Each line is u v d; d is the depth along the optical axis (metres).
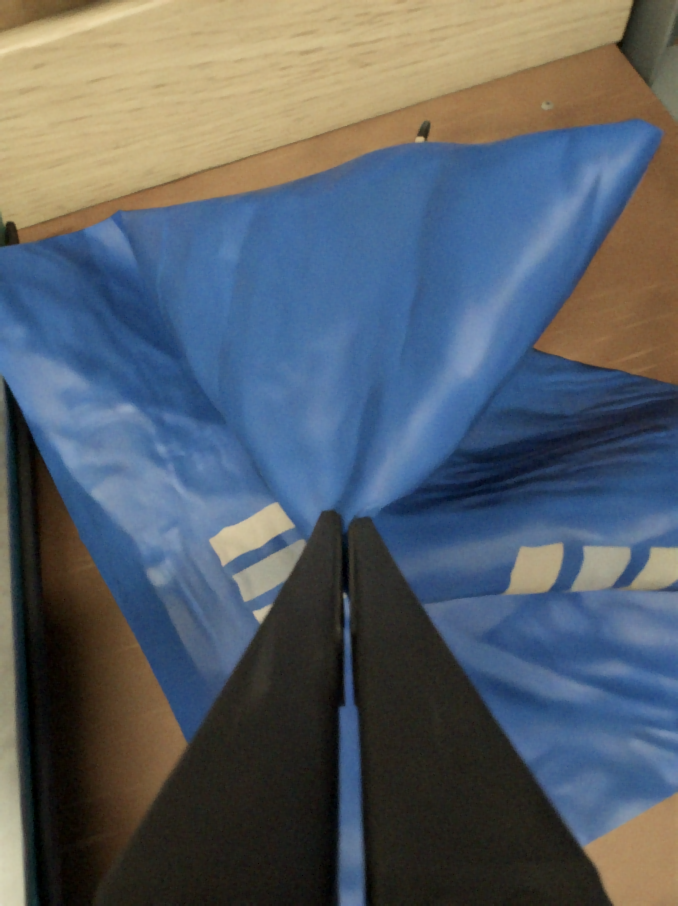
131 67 0.290
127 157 0.330
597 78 0.340
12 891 0.163
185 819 0.073
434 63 0.330
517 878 0.065
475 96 0.347
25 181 0.326
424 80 0.337
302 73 0.315
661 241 0.290
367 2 0.293
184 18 0.277
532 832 0.069
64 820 0.223
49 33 0.271
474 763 0.078
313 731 0.084
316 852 0.069
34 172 0.323
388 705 0.087
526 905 0.062
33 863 0.176
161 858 0.069
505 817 0.071
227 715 0.087
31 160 0.317
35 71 0.280
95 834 0.220
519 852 0.067
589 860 0.067
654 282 0.282
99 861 0.216
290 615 0.107
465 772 0.077
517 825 0.070
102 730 0.234
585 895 0.063
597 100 0.333
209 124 0.326
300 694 0.090
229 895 0.065
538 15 0.321
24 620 0.213
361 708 0.089
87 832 0.221
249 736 0.084
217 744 0.083
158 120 0.316
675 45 0.370
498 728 0.083
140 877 0.067
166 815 0.073
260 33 0.292
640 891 0.193
